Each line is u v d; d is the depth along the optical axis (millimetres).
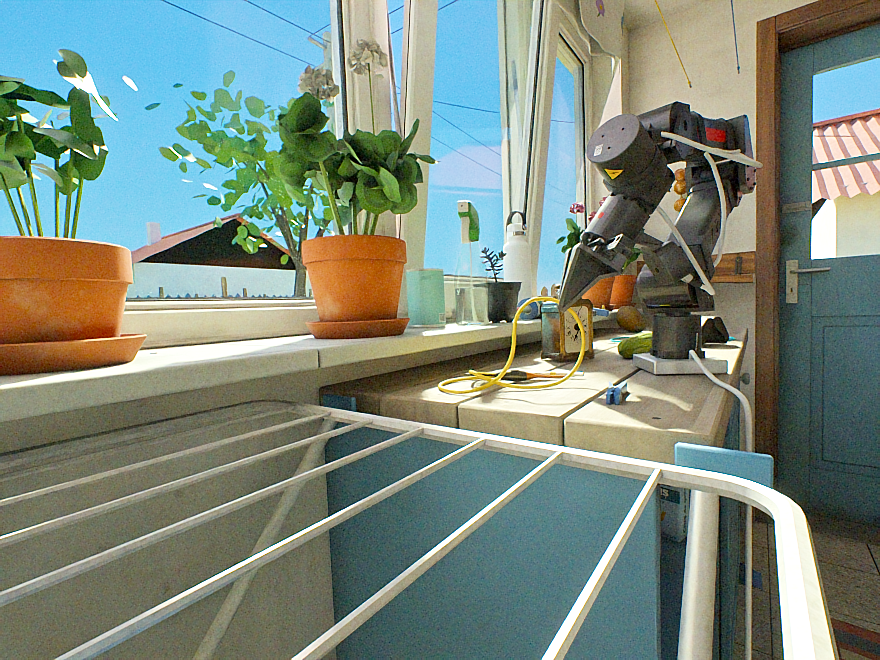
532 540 412
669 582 719
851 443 1746
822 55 1714
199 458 466
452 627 480
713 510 269
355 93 817
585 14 721
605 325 1699
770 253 1721
